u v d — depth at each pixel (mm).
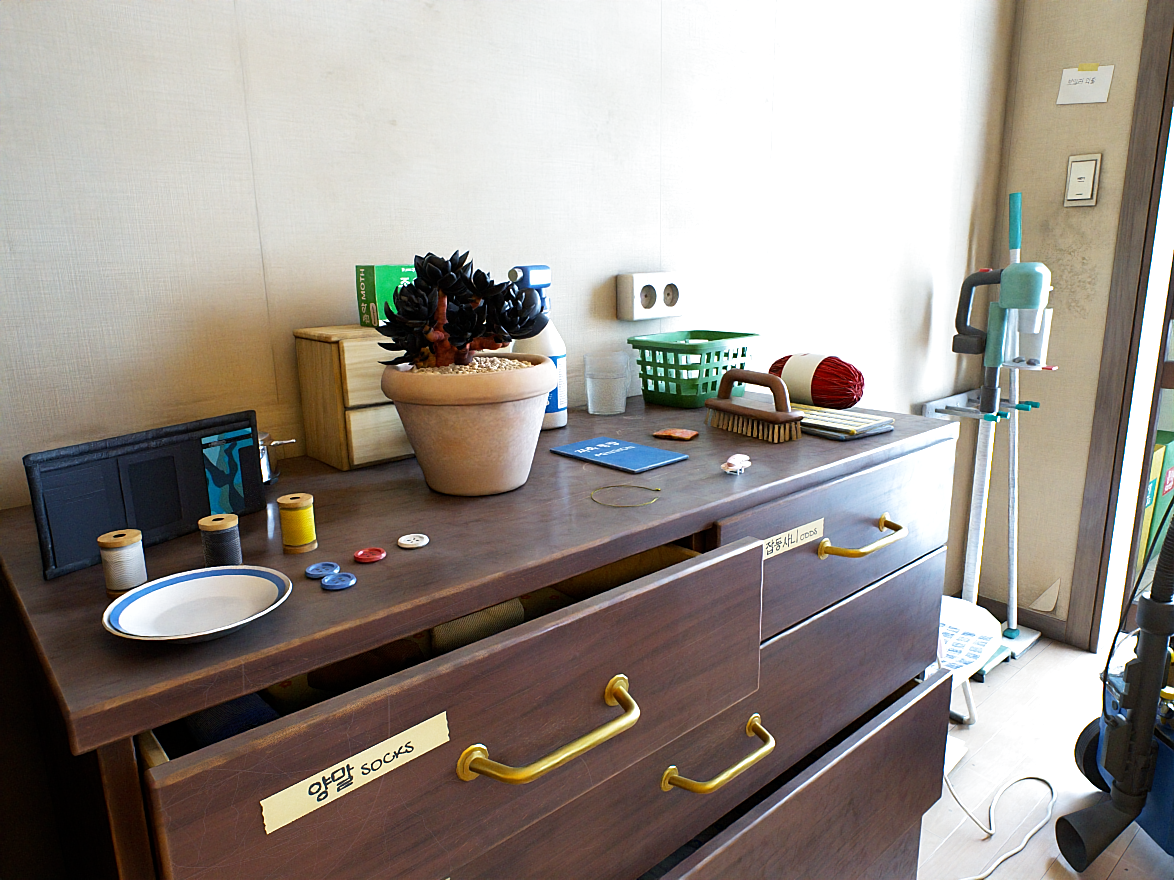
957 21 1816
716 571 657
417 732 483
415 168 996
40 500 577
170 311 839
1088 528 2055
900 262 1820
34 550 649
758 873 841
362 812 466
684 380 1166
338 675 665
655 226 1288
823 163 1563
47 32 734
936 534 1057
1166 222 1882
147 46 787
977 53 1902
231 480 710
